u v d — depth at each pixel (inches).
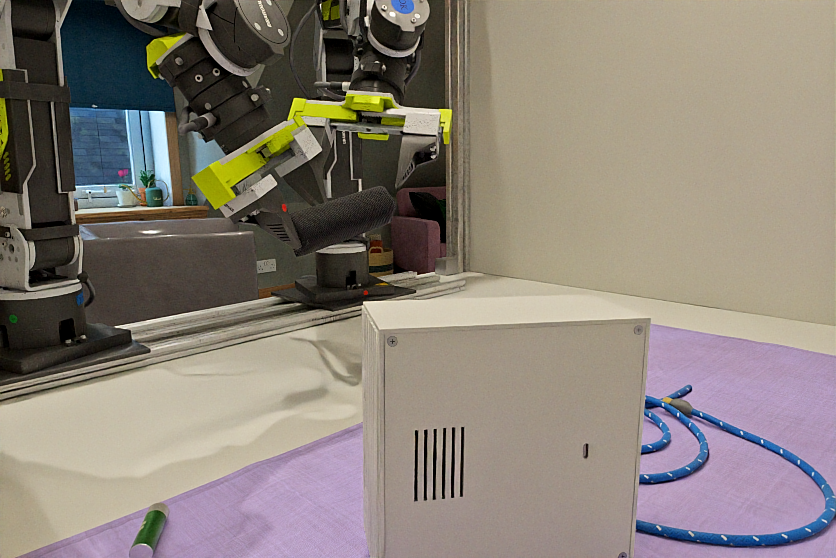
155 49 20.81
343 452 20.71
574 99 45.03
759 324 35.86
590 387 12.90
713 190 38.94
